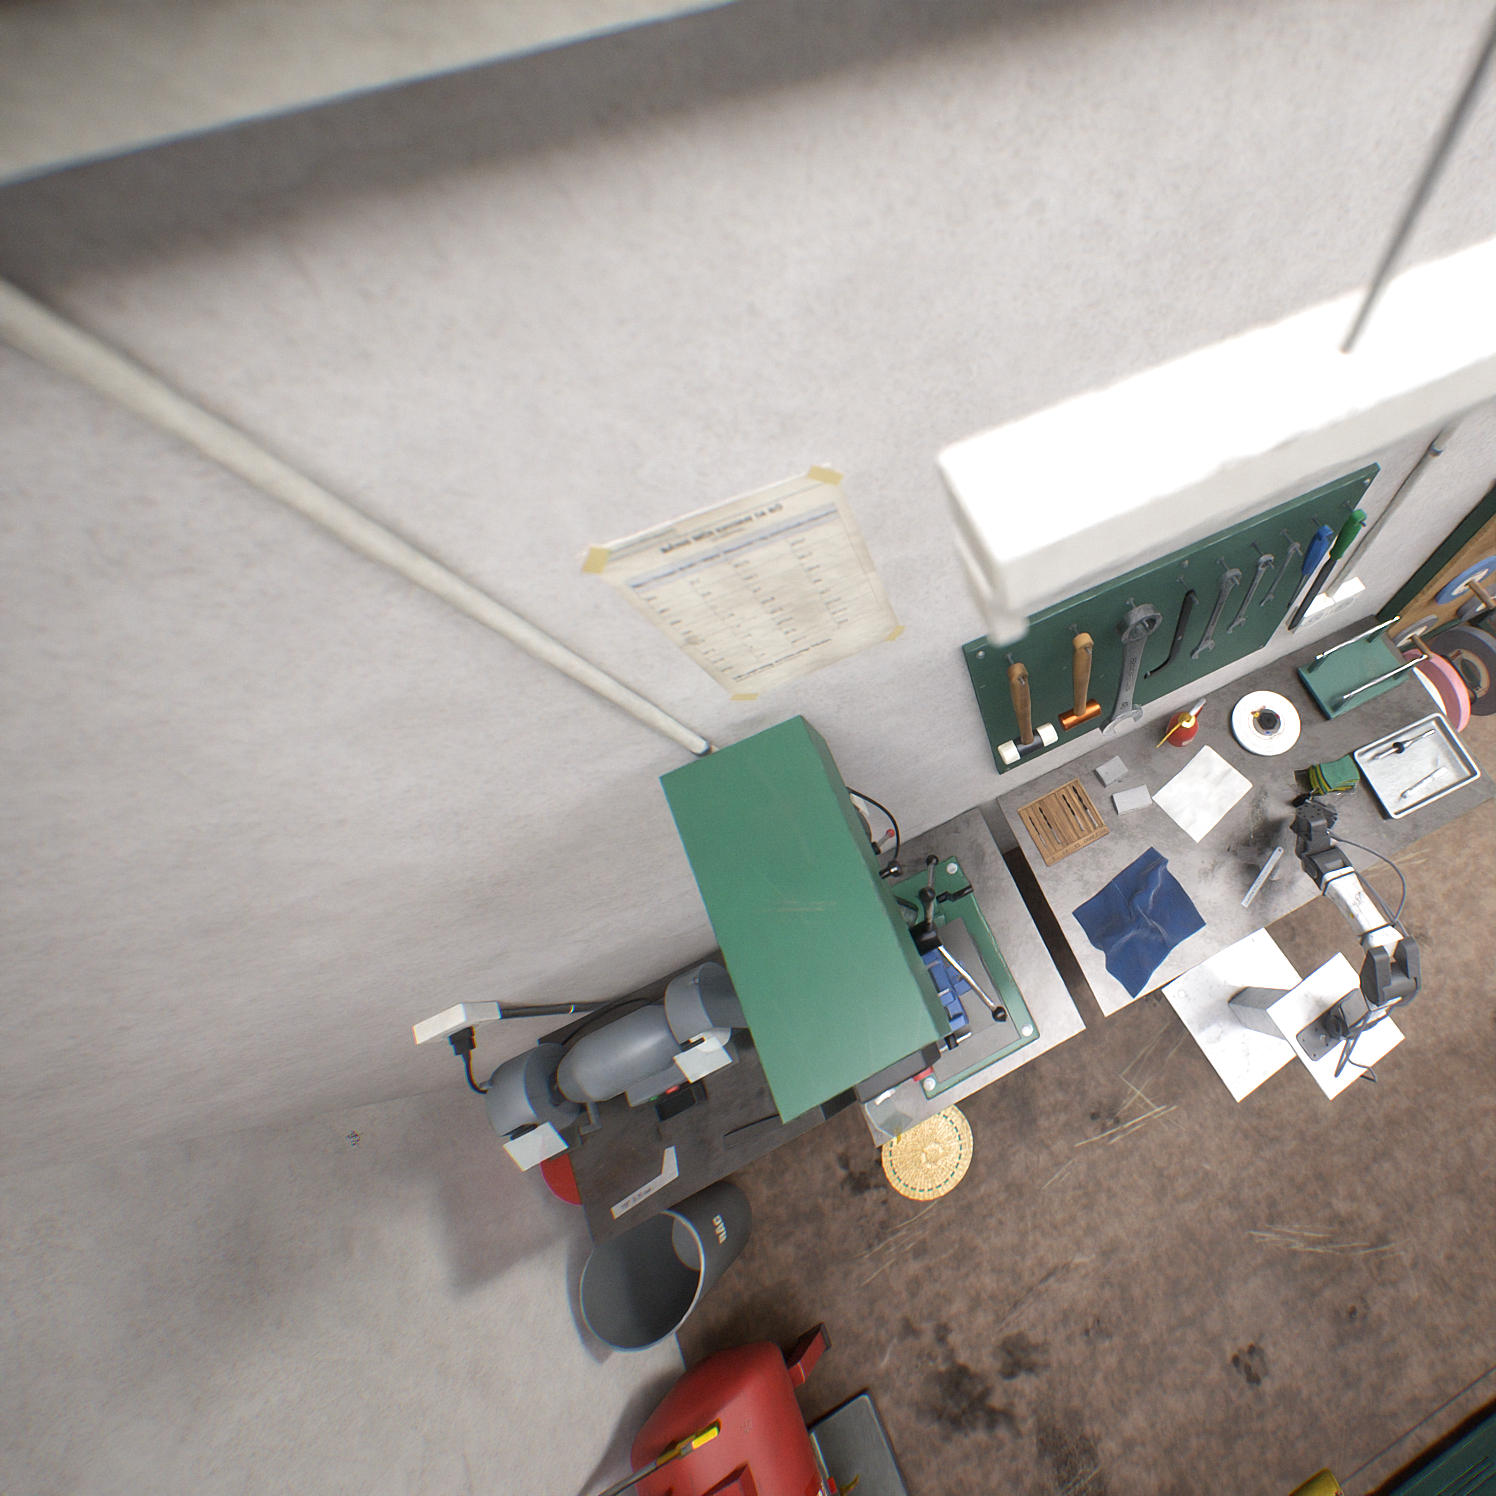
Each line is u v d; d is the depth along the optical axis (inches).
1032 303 20.66
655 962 62.14
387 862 29.68
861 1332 79.71
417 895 33.15
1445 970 94.80
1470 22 19.47
